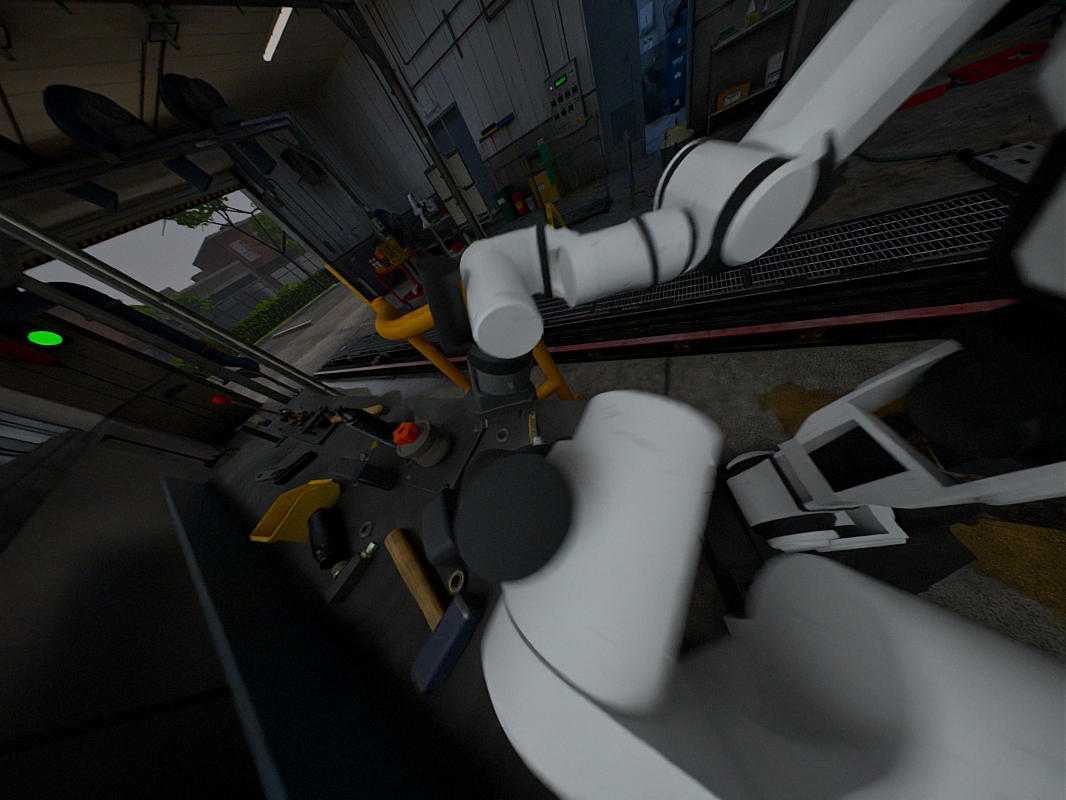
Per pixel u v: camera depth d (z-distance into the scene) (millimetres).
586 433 105
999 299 1031
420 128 3223
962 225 1324
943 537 637
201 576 444
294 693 289
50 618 446
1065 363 194
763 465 481
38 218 3170
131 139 2559
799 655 85
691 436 90
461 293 223
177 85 2959
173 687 403
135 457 1778
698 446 91
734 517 827
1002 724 54
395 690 318
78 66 2634
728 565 764
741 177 195
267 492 787
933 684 57
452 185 3693
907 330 1078
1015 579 661
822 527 431
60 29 2319
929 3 156
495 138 5208
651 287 264
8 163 2097
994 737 53
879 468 347
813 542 433
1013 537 700
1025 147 1428
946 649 62
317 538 488
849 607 76
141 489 1208
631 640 68
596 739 59
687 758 60
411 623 360
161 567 686
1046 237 166
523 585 83
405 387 2874
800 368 1215
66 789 270
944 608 677
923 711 55
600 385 1675
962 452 280
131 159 2599
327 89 5322
